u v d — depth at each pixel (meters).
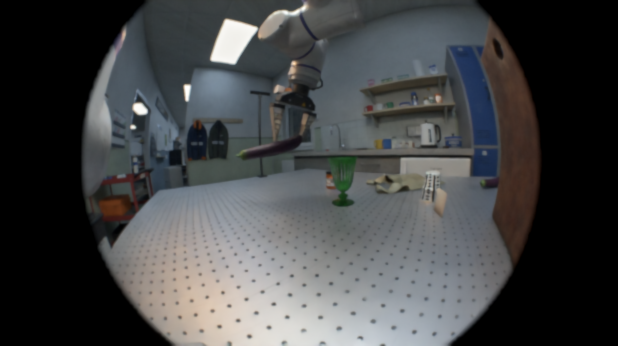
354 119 1.773
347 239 0.242
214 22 0.991
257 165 3.041
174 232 0.201
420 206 0.322
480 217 0.148
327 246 0.226
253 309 0.088
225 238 0.235
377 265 0.158
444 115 0.951
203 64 1.881
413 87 1.160
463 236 0.134
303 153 1.623
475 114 0.497
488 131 0.425
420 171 0.783
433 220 0.232
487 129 0.430
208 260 0.156
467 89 0.503
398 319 0.058
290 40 0.248
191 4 0.464
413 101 1.094
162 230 0.191
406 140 1.316
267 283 0.136
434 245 0.157
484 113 0.429
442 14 0.485
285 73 2.788
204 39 1.243
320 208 0.413
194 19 0.745
